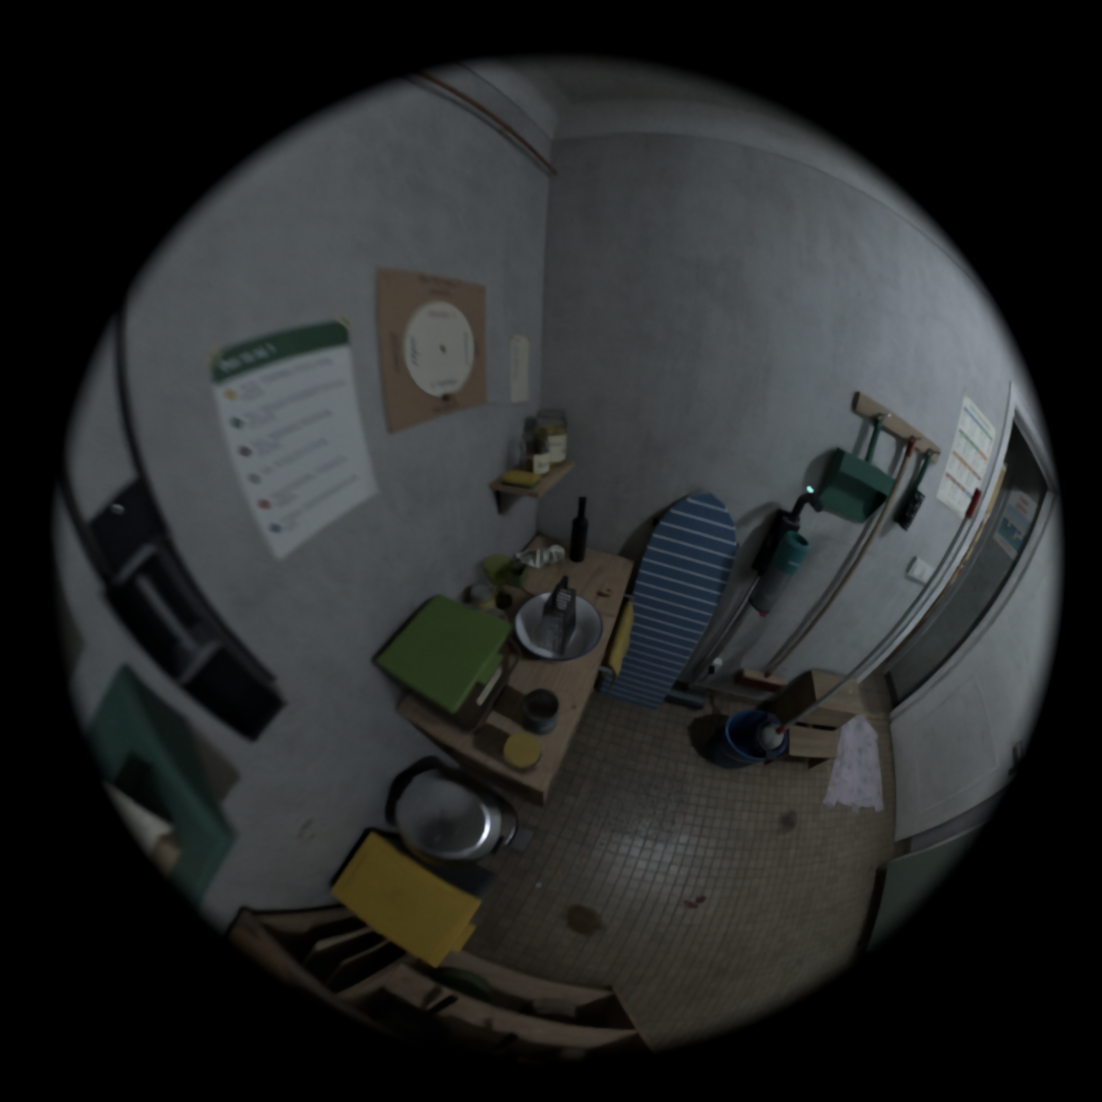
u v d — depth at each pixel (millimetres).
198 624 158
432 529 608
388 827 578
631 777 1076
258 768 221
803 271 309
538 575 988
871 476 487
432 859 411
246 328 124
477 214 303
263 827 179
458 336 458
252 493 224
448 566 702
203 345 82
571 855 782
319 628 373
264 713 218
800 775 907
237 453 187
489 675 468
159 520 91
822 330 393
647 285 544
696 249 416
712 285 472
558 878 691
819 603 847
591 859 764
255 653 254
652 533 954
